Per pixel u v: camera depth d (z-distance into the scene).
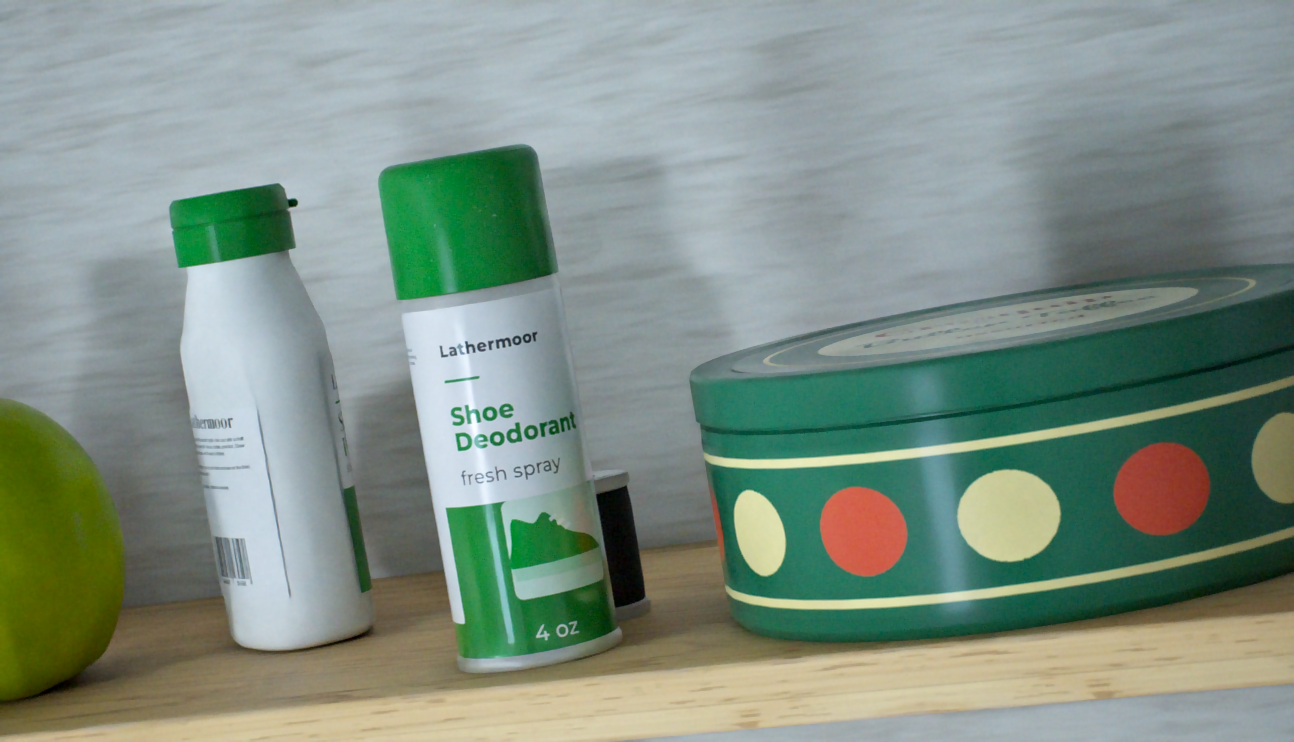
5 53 1.228
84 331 1.231
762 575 0.910
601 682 0.902
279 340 1.035
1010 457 0.858
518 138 1.152
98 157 1.219
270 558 1.039
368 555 1.198
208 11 1.193
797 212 1.116
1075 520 0.858
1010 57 1.080
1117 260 1.075
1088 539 0.858
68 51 1.218
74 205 1.226
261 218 1.045
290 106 1.185
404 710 0.926
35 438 1.038
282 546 1.038
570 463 0.938
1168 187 1.065
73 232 1.227
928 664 0.864
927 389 0.861
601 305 1.148
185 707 0.973
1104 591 0.859
